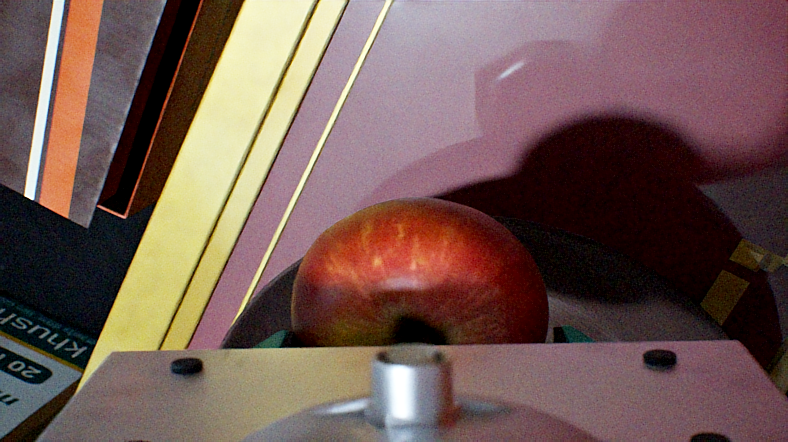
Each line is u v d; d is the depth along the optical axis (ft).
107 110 1.965
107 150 1.982
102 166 1.992
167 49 2.248
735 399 0.721
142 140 2.462
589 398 0.730
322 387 0.762
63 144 2.010
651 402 0.720
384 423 0.499
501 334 0.948
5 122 2.041
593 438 0.537
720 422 0.686
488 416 0.523
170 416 0.720
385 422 0.498
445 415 0.501
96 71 1.956
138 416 0.722
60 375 3.604
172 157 2.198
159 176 2.180
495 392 0.745
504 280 0.951
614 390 0.742
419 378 0.494
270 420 0.709
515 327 0.954
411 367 0.493
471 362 0.802
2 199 3.816
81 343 3.800
